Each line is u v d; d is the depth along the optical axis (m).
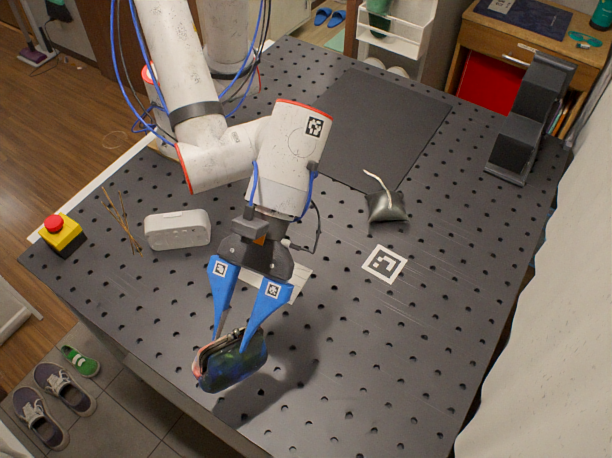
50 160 2.286
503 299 0.898
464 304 0.891
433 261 0.952
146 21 0.620
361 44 1.556
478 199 1.055
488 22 1.479
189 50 0.624
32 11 2.764
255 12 2.481
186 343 0.839
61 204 2.106
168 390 1.368
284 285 0.590
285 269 0.585
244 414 0.771
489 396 0.737
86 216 1.017
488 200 1.054
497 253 0.964
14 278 1.858
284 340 0.846
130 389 1.590
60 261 0.944
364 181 1.080
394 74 1.348
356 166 1.109
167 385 1.378
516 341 0.732
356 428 0.751
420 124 1.205
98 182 1.084
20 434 1.474
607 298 0.430
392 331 0.857
